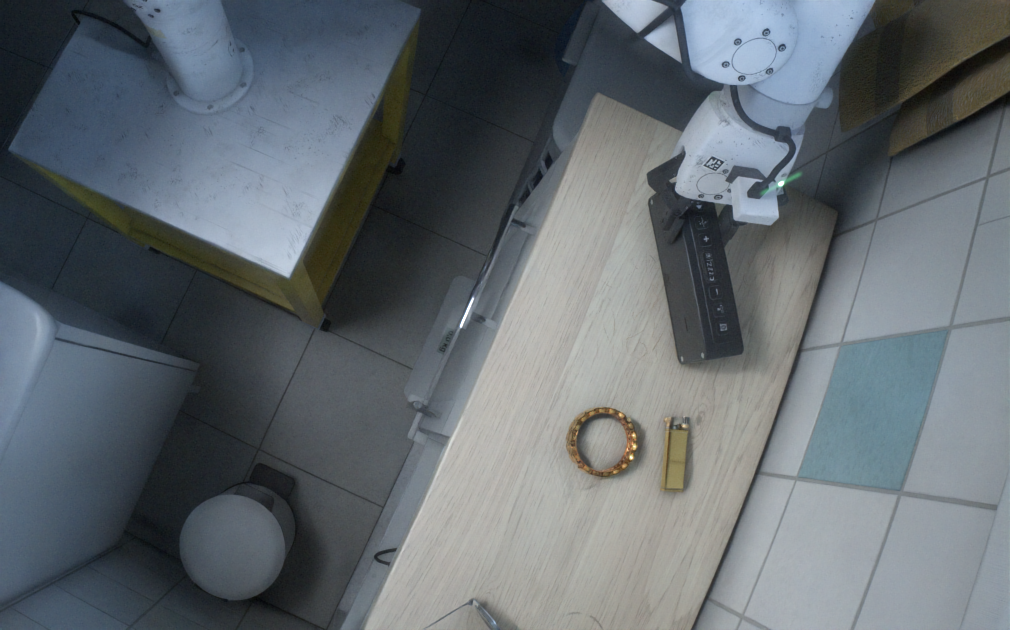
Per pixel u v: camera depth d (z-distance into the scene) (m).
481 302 1.242
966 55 0.510
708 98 0.574
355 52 0.968
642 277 0.743
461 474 0.712
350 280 1.598
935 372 0.516
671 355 0.729
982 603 0.362
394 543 1.162
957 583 0.412
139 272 1.603
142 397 1.173
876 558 0.493
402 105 1.242
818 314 0.733
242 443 1.542
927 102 0.609
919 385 0.528
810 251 0.746
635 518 0.703
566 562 0.697
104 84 0.964
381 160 1.425
